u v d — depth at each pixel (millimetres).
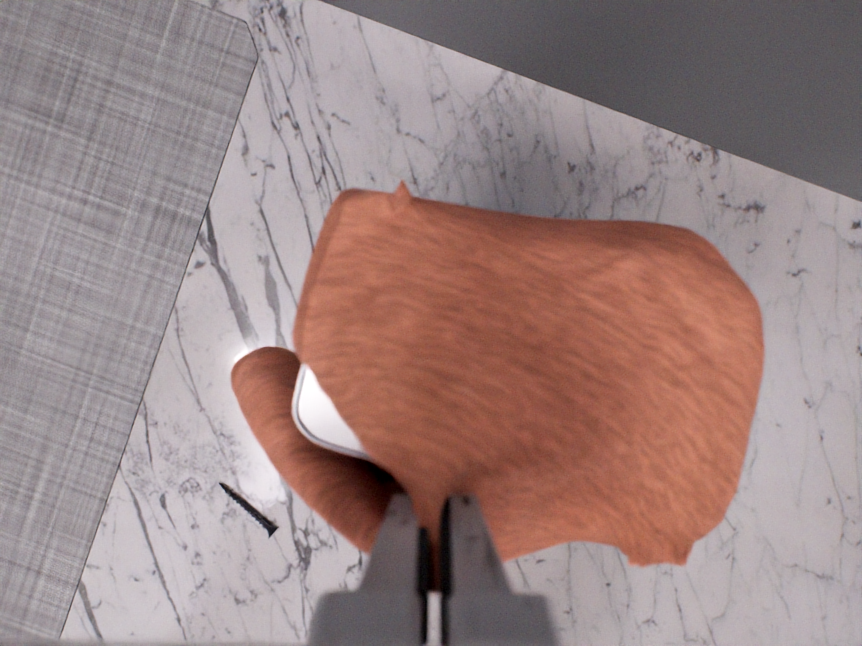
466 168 362
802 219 361
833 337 365
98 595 383
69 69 361
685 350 163
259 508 378
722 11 226
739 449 164
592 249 173
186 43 359
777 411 368
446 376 136
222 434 375
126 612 383
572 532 180
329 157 363
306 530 378
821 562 374
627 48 280
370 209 172
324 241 171
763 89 271
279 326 370
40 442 375
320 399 180
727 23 232
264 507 378
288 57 360
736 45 245
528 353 147
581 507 168
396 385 135
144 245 367
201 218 365
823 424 368
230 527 379
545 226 185
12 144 364
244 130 363
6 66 361
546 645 90
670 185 361
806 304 364
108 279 368
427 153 362
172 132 362
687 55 266
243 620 382
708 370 163
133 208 365
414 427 128
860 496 371
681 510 168
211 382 373
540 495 158
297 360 235
